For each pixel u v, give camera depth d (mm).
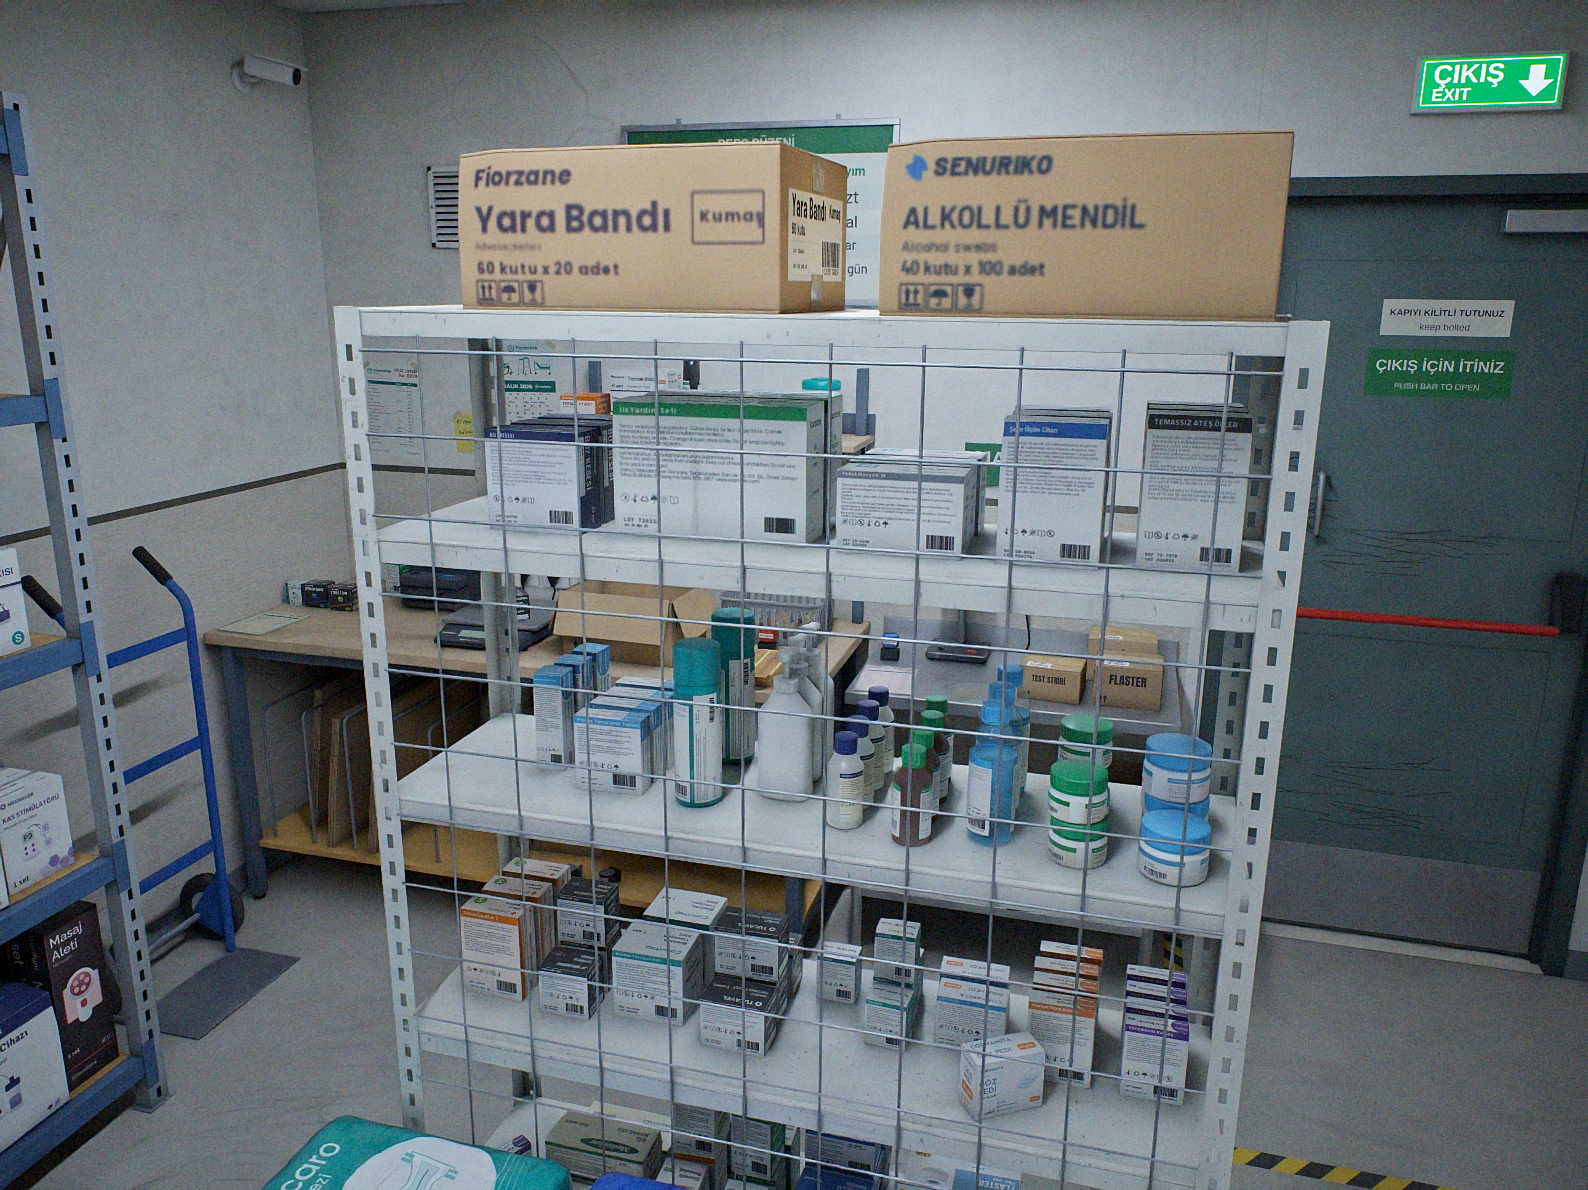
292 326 3644
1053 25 3018
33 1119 2395
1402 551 3144
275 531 3639
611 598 3078
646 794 1561
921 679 3161
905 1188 1651
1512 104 2757
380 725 1550
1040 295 1200
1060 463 1305
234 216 3378
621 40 3330
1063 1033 1514
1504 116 2798
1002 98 3092
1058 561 1226
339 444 3900
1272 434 1454
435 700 3611
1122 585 1256
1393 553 3154
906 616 3499
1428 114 2835
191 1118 2639
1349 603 3214
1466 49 2787
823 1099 1499
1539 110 2757
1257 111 2937
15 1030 2340
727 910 1672
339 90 3603
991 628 3420
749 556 1376
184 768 3351
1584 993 3151
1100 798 1358
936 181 1200
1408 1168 2519
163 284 3151
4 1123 2330
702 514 1447
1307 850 3402
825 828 1468
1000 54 3068
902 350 3318
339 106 3615
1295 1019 3029
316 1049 2879
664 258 1299
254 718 3611
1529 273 2915
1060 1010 1507
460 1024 1595
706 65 3282
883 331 1229
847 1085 1526
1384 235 2984
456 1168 1521
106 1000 2583
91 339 2946
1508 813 3227
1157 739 1434
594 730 1550
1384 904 3377
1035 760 3494
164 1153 2533
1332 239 3018
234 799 3553
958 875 1354
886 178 1216
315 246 3718
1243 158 1124
